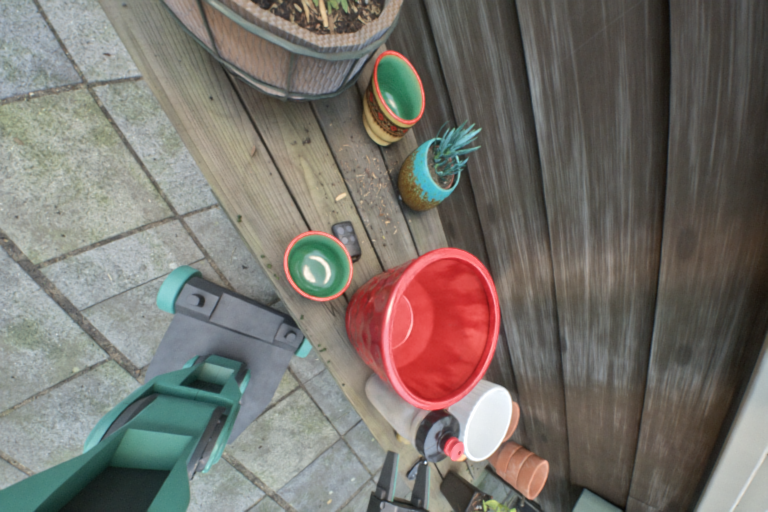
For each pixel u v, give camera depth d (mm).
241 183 253
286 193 279
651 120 201
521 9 220
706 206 198
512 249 386
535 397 540
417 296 371
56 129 584
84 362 687
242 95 241
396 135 304
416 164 294
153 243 740
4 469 613
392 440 436
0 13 480
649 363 312
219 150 237
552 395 496
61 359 658
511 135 299
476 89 298
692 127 180
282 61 177
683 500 367
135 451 271
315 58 174
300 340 853
